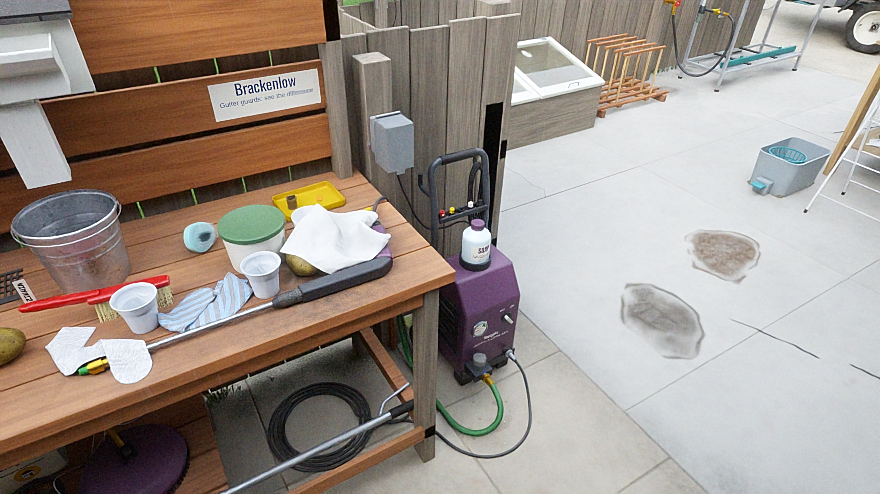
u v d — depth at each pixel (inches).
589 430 76.12
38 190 51.16
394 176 69.95
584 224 118.72
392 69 65.68
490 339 78.29
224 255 53.21
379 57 61.16
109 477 57.86
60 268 45.41
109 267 47.64
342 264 49.46
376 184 69.11
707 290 101.27
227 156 58.98
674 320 94.45
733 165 142.82
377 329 86.45
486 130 78.99
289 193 61.82
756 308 97.44
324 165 67.89
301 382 82.12
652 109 173.67
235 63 55.87
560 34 168.08
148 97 51.81
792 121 167.55
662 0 178.51
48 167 42.54
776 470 71.65
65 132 49.77
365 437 74.24
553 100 146.43
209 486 60.36
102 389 39.84
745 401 80.68
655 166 141.62
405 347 82.97
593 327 92.79
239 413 77.42
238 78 55.20
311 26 54.24
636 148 150.19
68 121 49.42
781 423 77.64
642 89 184.07
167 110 53.31
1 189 49.54
